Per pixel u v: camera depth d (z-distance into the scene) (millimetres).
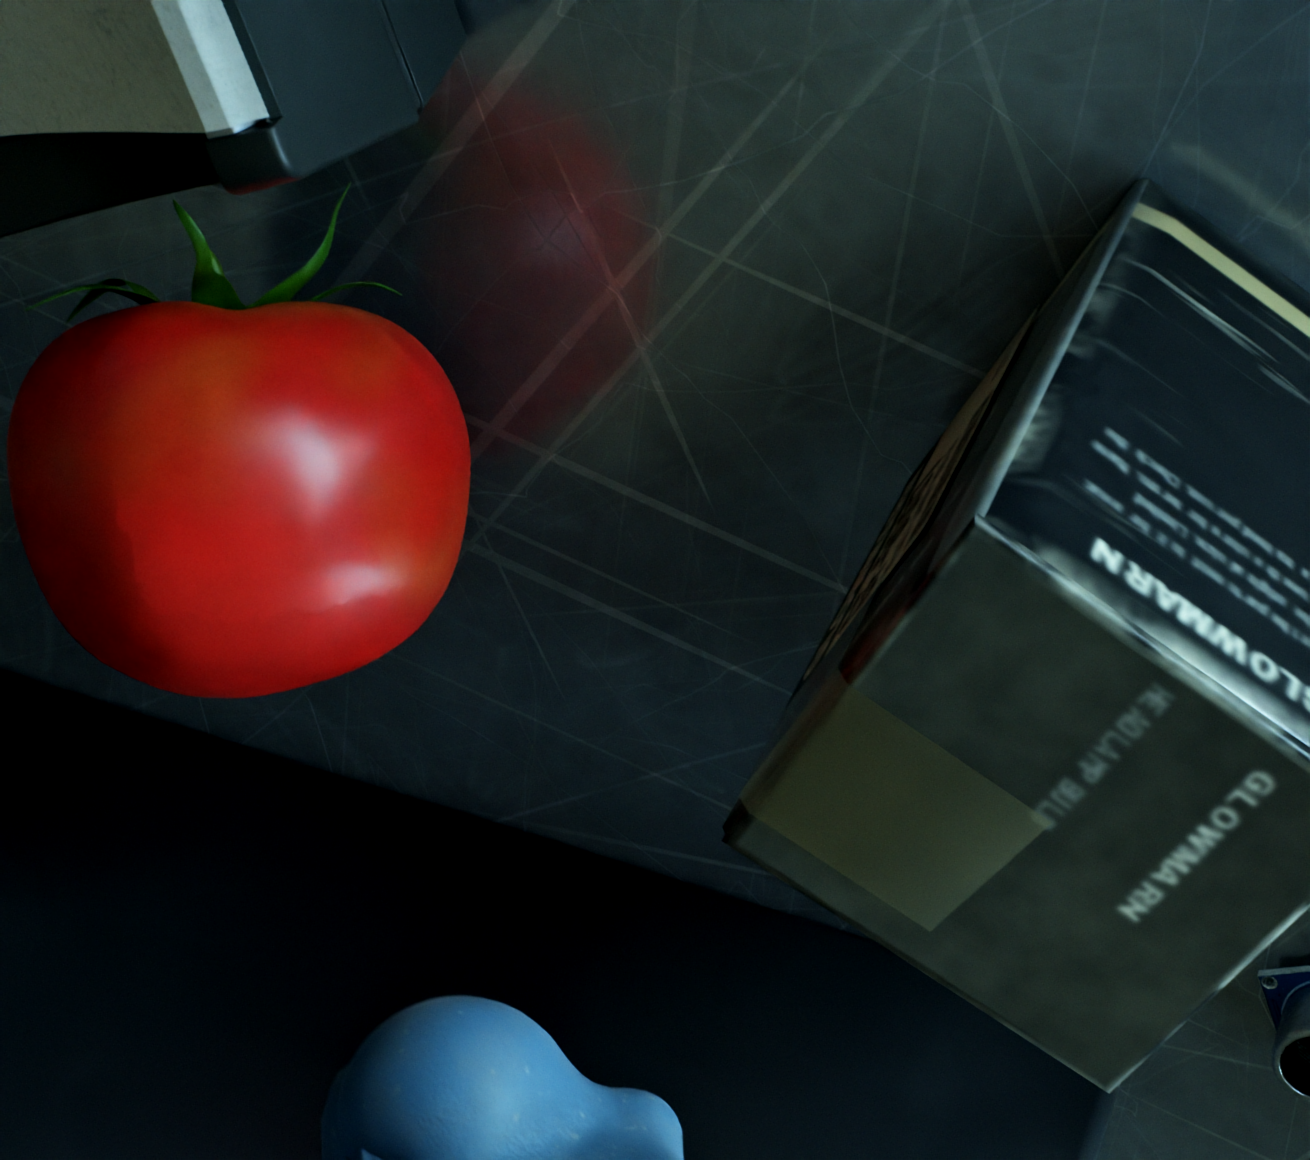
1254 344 356
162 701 474
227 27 323
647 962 447
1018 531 304
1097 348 335
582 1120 221
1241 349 353
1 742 463
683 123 387
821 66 377
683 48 381
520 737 458
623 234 400
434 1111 215
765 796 327
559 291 408
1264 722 304
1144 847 317
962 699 312
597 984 441
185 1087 410
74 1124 400
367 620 380
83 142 372
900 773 320
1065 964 330
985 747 315
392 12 364
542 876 459
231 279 422
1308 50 358
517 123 394
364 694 461
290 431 368
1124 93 368
